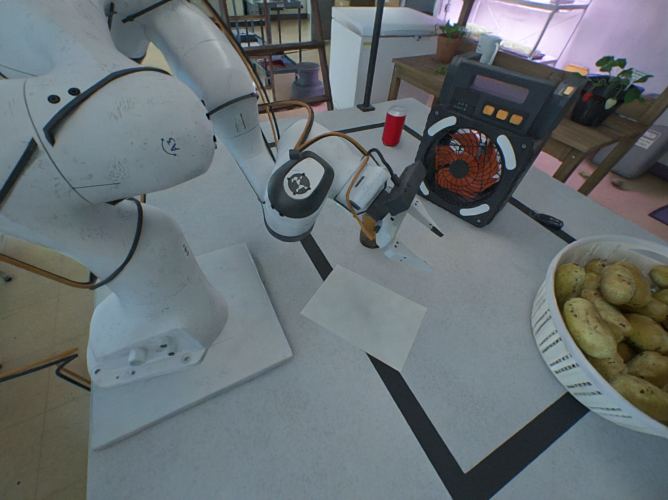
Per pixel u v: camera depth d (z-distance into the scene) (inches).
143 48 17.80
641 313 19.77
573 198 33.07
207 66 16.29
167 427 16.15
